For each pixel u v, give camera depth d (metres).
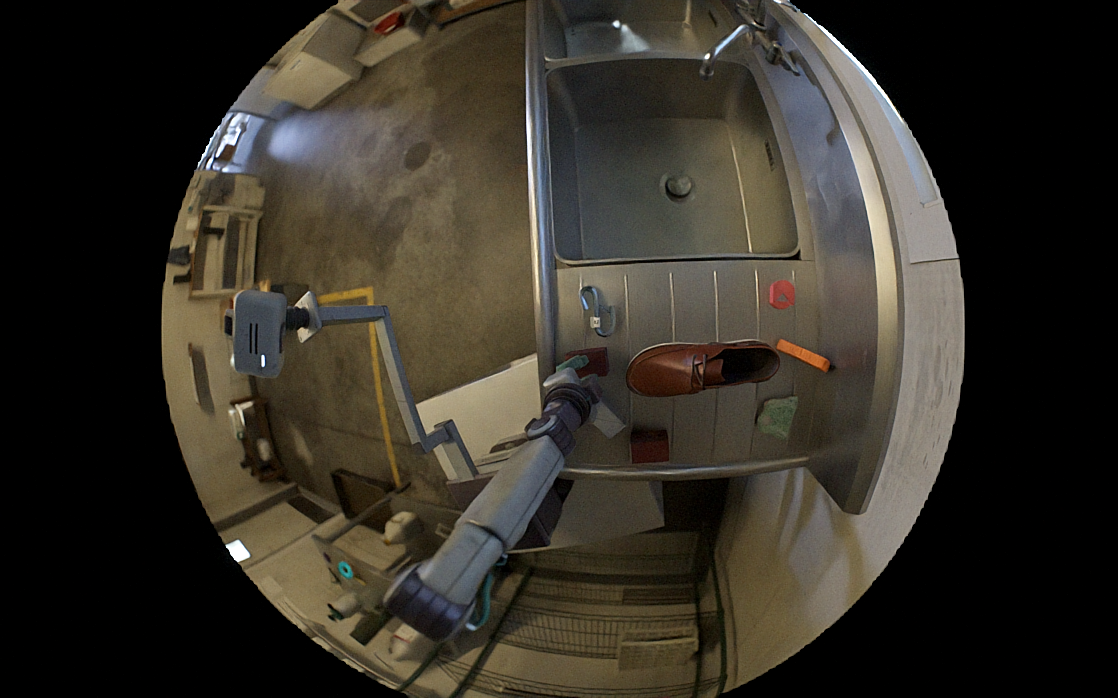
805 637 0.244
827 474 0.459
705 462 0.633
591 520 0.785
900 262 0.292
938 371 0.195
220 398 1.870
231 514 1.302
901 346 0.302
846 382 0.438
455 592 0.183
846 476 0.386
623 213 0.936
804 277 0.556
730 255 0.591
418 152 1.719
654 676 0.756
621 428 0.624
